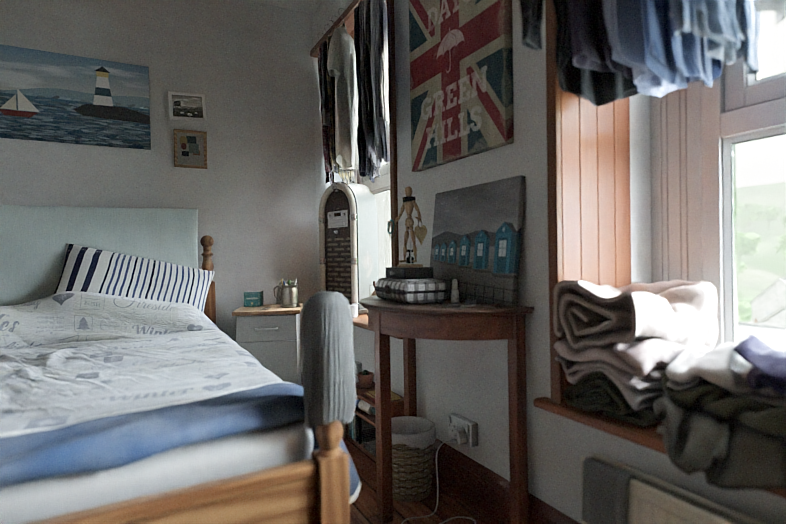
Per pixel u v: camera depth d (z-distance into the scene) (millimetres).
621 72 1222
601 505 1180
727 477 982
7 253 2361
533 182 1519
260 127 3121
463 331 1495
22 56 2531
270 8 3152
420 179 2107
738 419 1083
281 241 3184
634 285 1477
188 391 1314
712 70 1220
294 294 2812
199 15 2953
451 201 1865
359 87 2307
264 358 2669
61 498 928
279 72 3178
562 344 1373
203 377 1462
